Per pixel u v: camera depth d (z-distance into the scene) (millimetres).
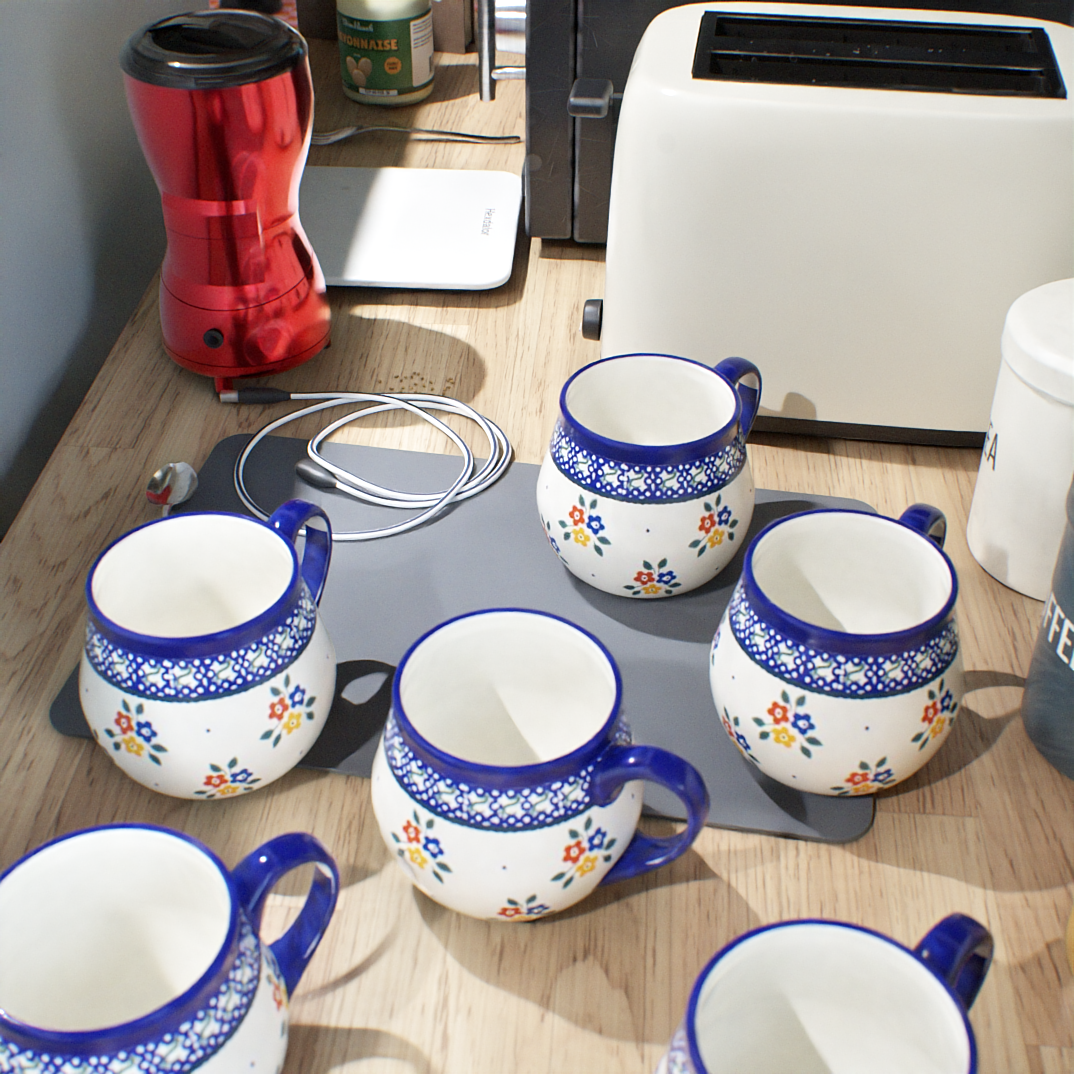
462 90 1289
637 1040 563
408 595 760
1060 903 614
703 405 769
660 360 762
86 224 1072
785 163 780
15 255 948
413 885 620
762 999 525
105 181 1108
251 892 514
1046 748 671
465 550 789
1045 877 624
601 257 1051
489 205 1073
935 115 761
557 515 736
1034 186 770
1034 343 706
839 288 813
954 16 869
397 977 585
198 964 565
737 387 797
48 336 1008
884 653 600
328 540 695
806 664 608
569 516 729
